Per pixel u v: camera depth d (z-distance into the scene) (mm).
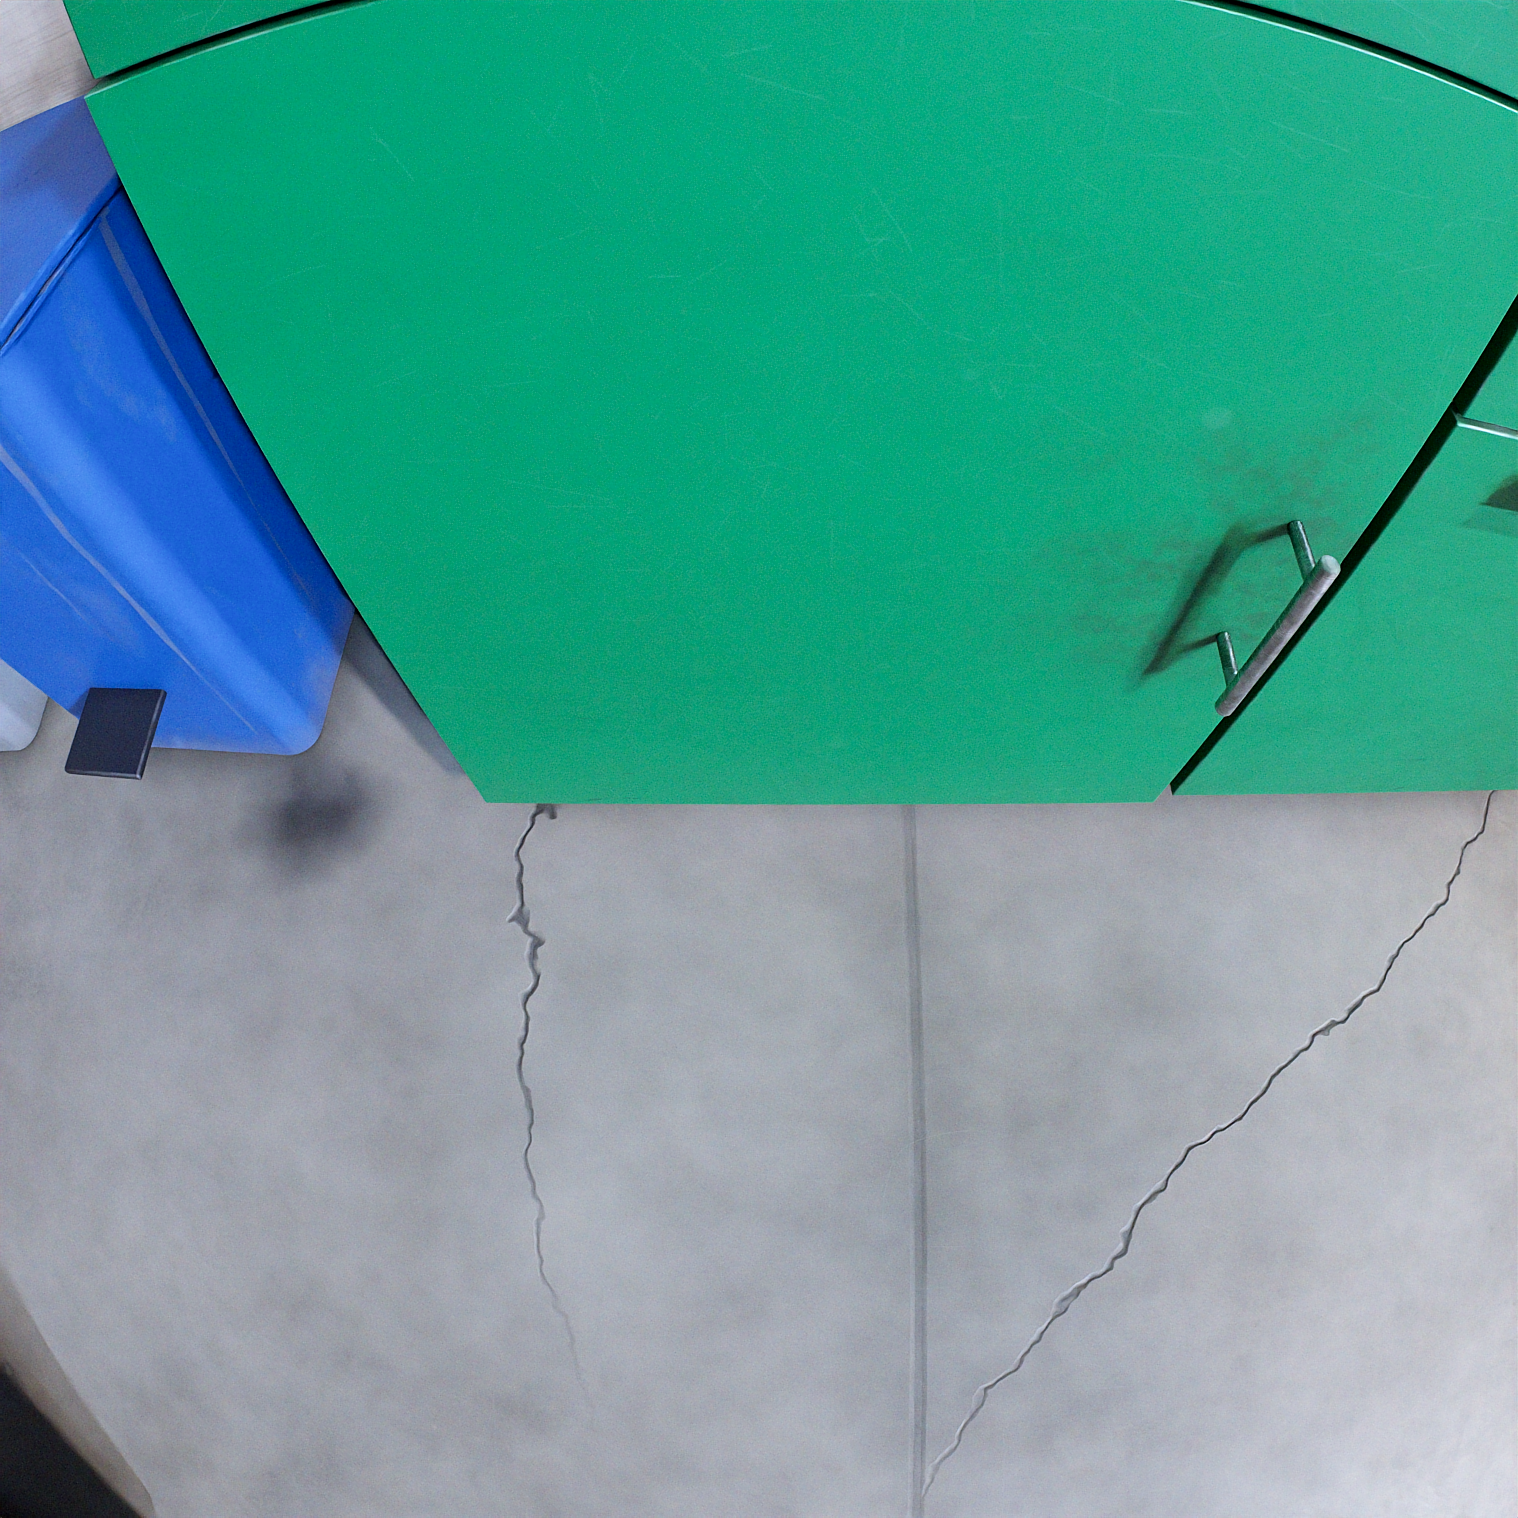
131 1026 781
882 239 314
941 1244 721
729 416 400
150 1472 591
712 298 341
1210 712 641
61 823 867
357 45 226
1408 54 217
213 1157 735
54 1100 743
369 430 396
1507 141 225
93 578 587
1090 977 812
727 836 867
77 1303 658
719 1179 745
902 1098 773
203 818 871
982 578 507
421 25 223
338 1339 673
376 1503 608
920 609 535
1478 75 204
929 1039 793
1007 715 648
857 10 229
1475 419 361
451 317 341
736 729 669
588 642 566
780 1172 748
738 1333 691
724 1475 638
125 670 729
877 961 821
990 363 369
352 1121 757
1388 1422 618
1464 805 873
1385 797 878
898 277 330
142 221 271
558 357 366
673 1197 739
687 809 877
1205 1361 665
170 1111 749
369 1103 764
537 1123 762
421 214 294
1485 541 443
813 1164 751
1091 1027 794
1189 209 289
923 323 351
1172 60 234
